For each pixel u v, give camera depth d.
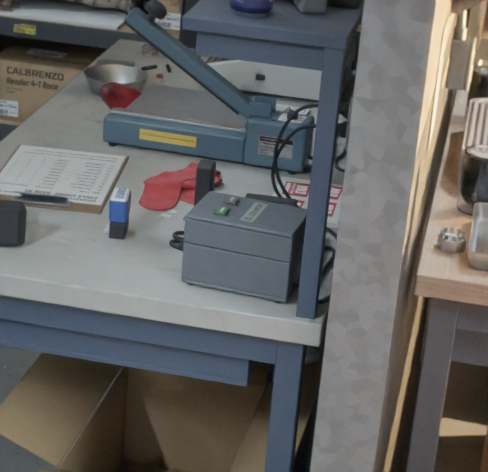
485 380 3.659
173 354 2.406
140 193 2.732
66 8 5.520
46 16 5.382
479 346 2.593
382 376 2.212
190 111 3.005
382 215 2.118
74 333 2.429
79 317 2.384
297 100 3.376
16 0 5.511
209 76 2.886
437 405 2.595
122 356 2.427
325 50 2.116
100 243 2.493
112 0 5.462
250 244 2.297
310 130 2.889
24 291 2.347
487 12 4.076
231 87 2.894
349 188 2.113
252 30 2.122
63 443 2.686
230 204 2.366
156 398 3.050
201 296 2.325
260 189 2.804
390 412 2.690
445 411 3.491
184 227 2.565
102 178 2.778
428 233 2.659
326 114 2.151
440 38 2.340
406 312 2.732
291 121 2.874
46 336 2.442
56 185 2.723
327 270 2.463
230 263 2.319
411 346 3.535
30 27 5.360
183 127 2.923
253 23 2.129
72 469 2.718
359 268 2.155
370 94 2.055
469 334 2.589
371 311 2.177
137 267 2.411
